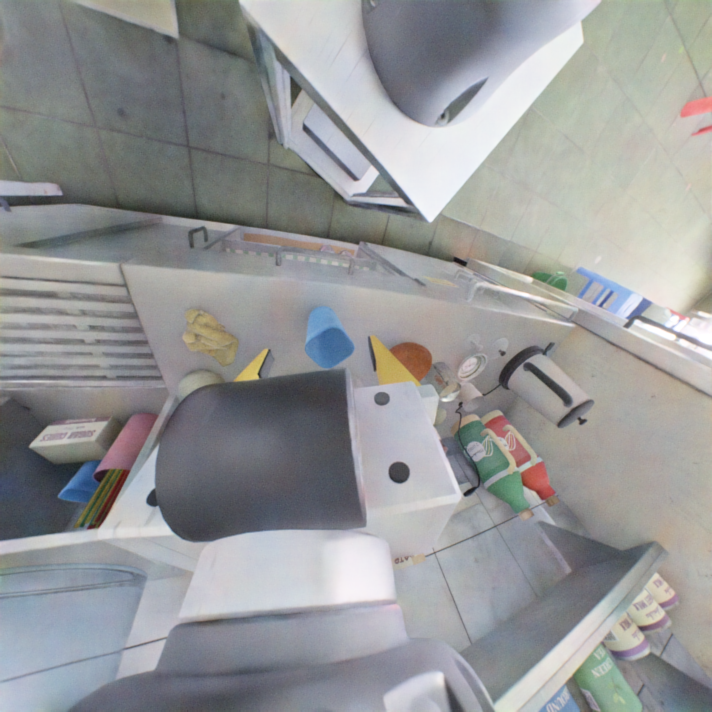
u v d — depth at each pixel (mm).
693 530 430
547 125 965
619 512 558
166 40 544
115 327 345
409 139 312
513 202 1184
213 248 554
